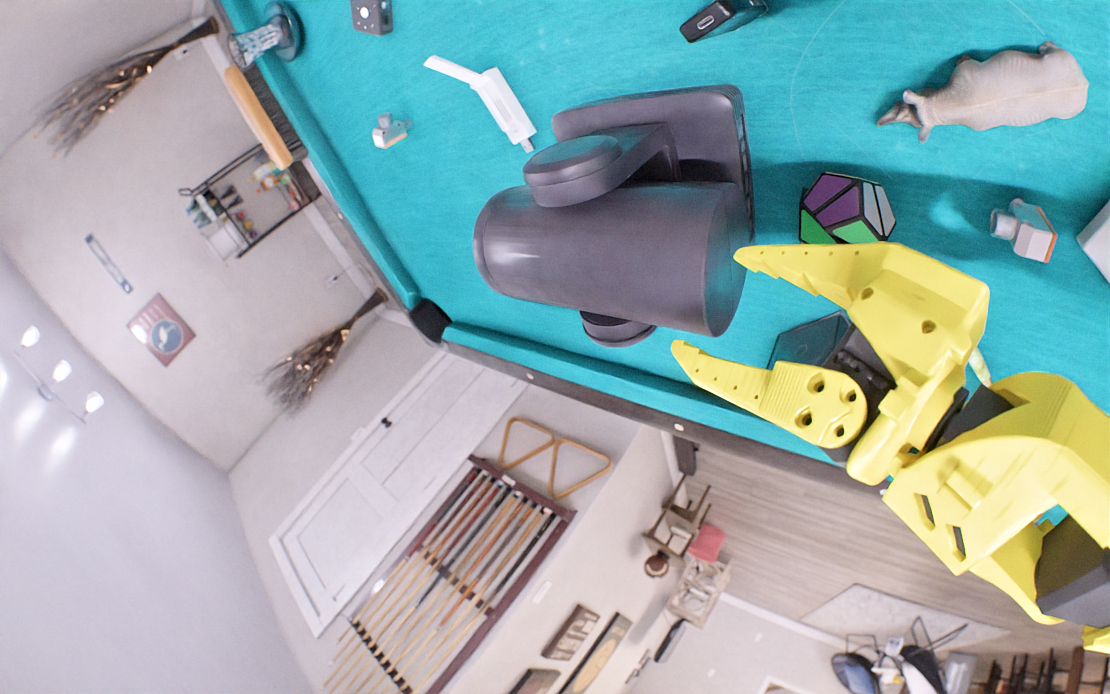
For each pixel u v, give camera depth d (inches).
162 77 63.90
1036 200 4.77
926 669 59.56
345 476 89.88
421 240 26.09
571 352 25.28
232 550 72.58
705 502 105.96
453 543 64.99
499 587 56.42
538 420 82.51
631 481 75.14
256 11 15.57
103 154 58.19
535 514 66.68
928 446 2.96
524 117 13.40
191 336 94.51
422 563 65.82
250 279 107.50
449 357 110.70
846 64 6.34
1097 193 3.19
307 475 95.04
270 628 57.98
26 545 17.84
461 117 15.32
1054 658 37.81
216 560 62.64
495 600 56.82
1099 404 5.19
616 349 21.96
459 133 16.17
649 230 7.05
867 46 5.67
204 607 45.96
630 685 157.36
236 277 103.54
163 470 70.82
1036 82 2.59
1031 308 6.30
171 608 37.99
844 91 6.88
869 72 6.11
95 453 46.92
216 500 86.77
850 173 8.32
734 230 7.48
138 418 76.04
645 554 97.06
